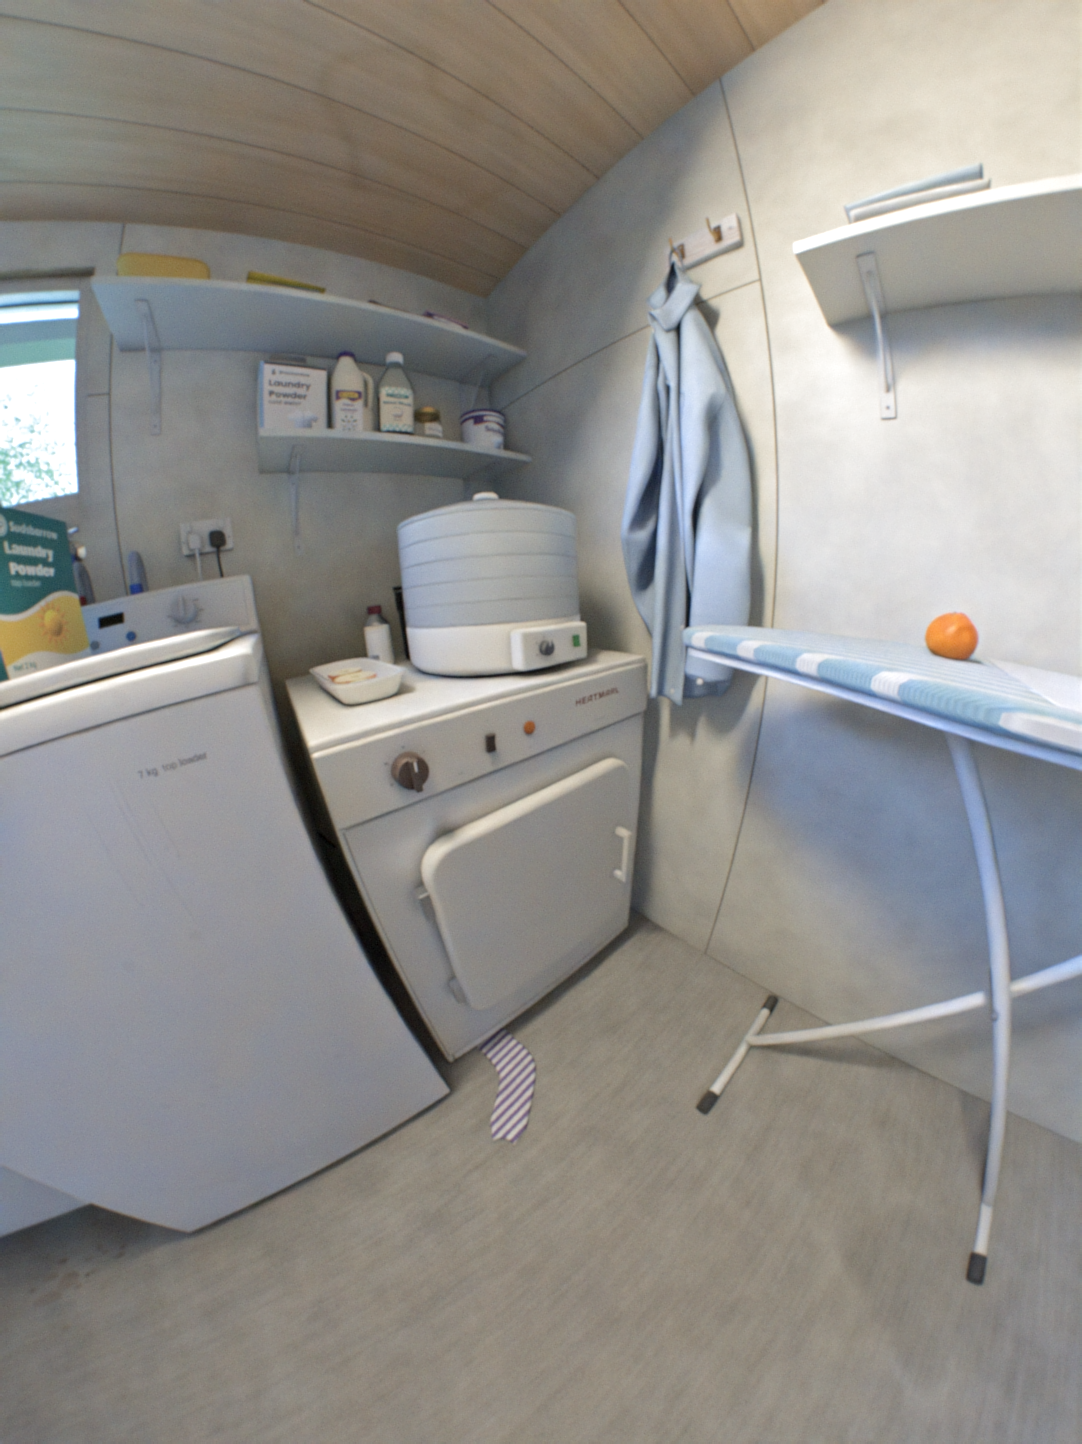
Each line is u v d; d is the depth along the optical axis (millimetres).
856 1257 202
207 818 249
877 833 515
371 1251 278
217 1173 250
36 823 146
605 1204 377
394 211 437
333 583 828
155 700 207
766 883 712
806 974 665
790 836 650
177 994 234
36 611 247
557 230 546
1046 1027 267
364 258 550
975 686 188
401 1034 448
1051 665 271
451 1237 320
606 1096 573
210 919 258
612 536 783
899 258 175
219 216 289
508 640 555
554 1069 636
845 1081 495
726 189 296
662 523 590
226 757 254
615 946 952
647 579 703
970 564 326
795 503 488
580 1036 709
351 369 597
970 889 394
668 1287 238
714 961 866
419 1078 495
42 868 150
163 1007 223
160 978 223
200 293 303
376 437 615
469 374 819
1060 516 216
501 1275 269
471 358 746
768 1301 187
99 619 413
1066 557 225
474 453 778
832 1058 551
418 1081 495
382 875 446
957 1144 290
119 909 197
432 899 475
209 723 240
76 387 307
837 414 386
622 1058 651
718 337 456
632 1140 483
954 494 312
